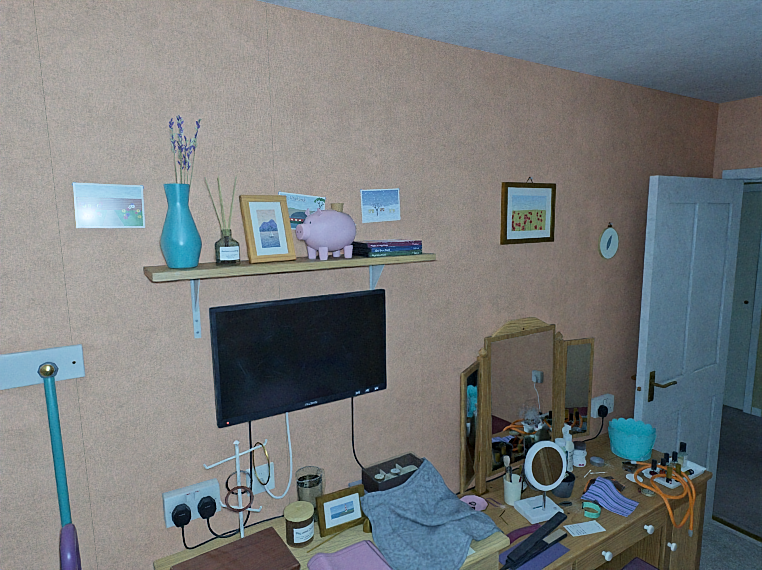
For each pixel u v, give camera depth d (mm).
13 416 1113
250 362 1281
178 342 1286
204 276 1118
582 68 1942
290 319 1327
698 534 2040
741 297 4328
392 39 1518
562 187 2025
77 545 1089
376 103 1515
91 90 1118
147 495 1291
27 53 1049
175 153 1228
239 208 1329
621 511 1757
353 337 1440
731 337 4432
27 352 1100
